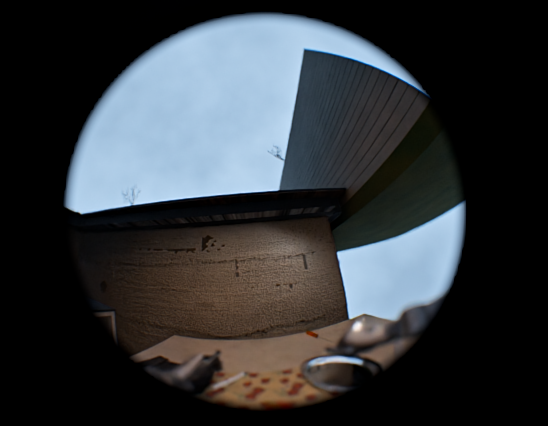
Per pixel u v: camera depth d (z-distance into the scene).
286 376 0.346
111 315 0.630
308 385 0.269
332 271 1.299
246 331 1.015
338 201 1.609
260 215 1.395
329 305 1.133
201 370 0.264
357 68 0.796
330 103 1.431
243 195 1.398
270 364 0.451
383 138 0.838
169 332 0.933
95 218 1.319
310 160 2.394
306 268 1.316
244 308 1.122
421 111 0.440
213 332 0.988
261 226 1.507
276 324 1.058
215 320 1.048
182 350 0.528
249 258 1.343
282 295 1.188
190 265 1.280
